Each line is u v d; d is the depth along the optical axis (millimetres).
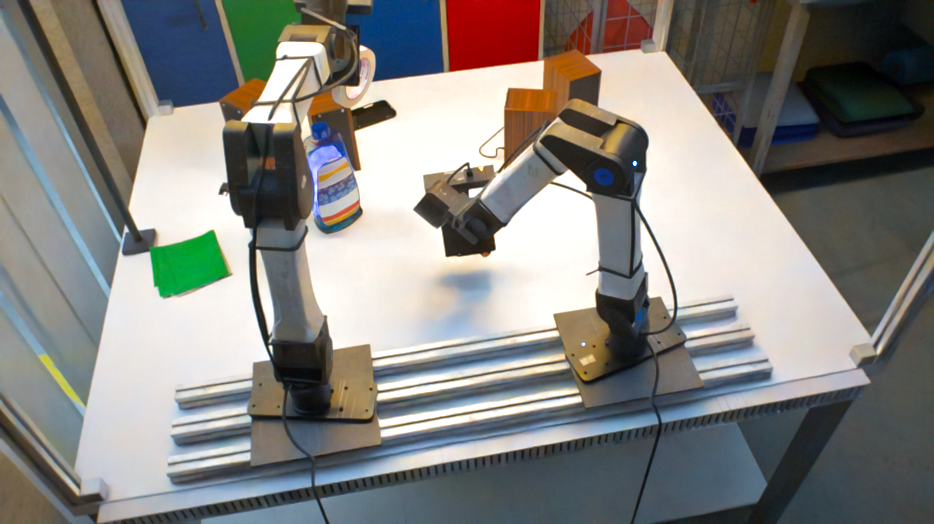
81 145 1894
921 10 2723
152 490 1096
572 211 1502
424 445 1137
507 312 1320
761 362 1194
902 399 2117
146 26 1946
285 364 1073
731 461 1745
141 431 1169
